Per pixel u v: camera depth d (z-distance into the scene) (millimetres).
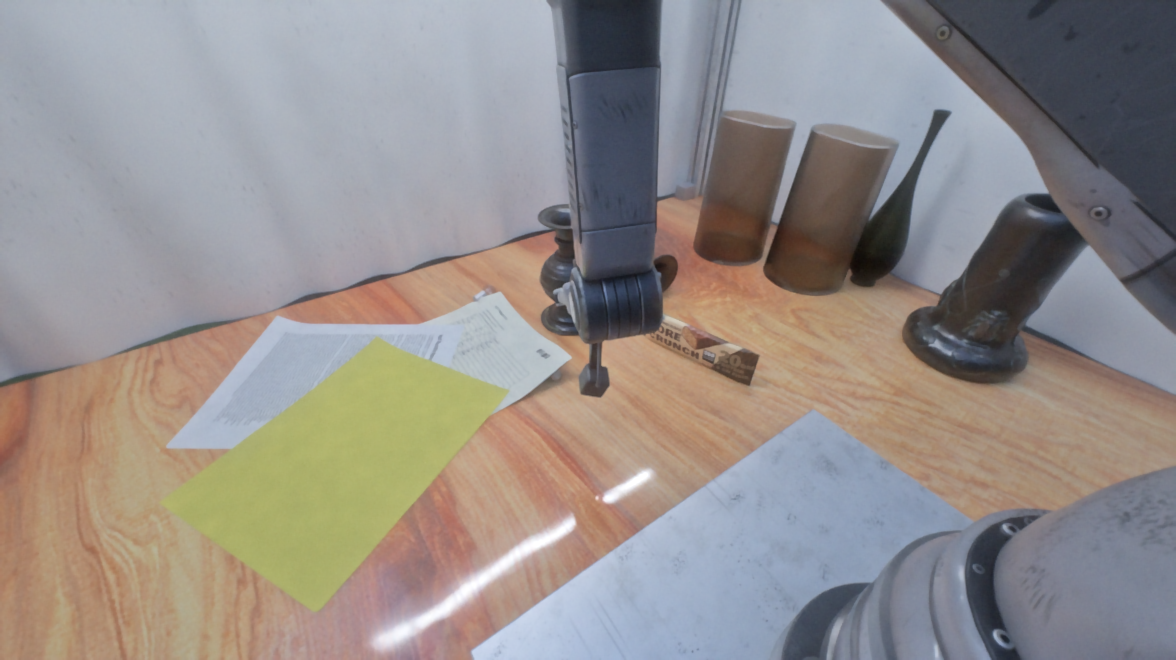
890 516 462
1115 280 642
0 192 544
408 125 754
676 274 803
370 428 568
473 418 583
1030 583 180
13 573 434
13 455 539
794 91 911
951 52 122
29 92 517
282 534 462
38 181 558
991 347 622
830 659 291
